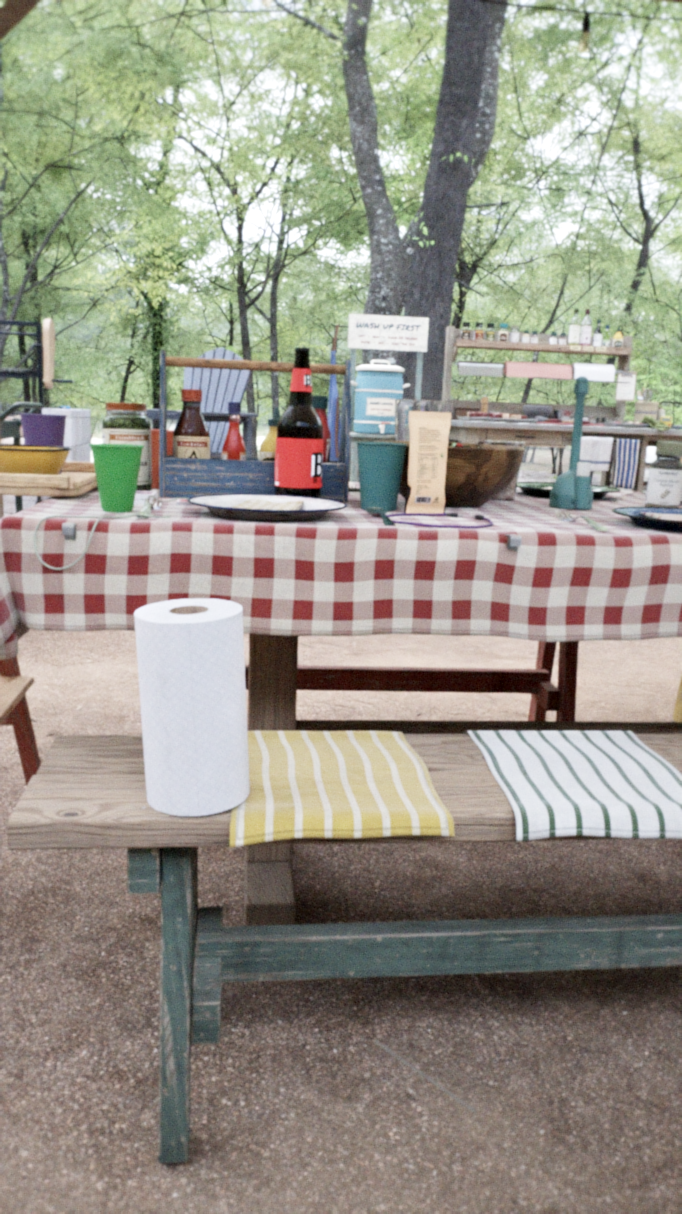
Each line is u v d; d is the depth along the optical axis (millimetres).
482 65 8014
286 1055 1334
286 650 1639
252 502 1554
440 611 1362
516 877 1883
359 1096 1259
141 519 1372
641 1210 1095
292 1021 1409
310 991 1484
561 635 1389
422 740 1343
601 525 1556
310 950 1248
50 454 1632
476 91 8027
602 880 1886
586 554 1372
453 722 1933
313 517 1443
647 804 1135
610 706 3056
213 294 13438
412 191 11412
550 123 11248
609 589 1383
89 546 1292
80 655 3404
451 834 1074
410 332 6198
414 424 1573
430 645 3775
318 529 1335
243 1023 1399
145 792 1120
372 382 5859
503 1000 1481
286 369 1735
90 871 1835
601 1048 1377
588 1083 1303
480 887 1837
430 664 3484
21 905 1701
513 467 1732
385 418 5904
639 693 3219
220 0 11427
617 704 3082
